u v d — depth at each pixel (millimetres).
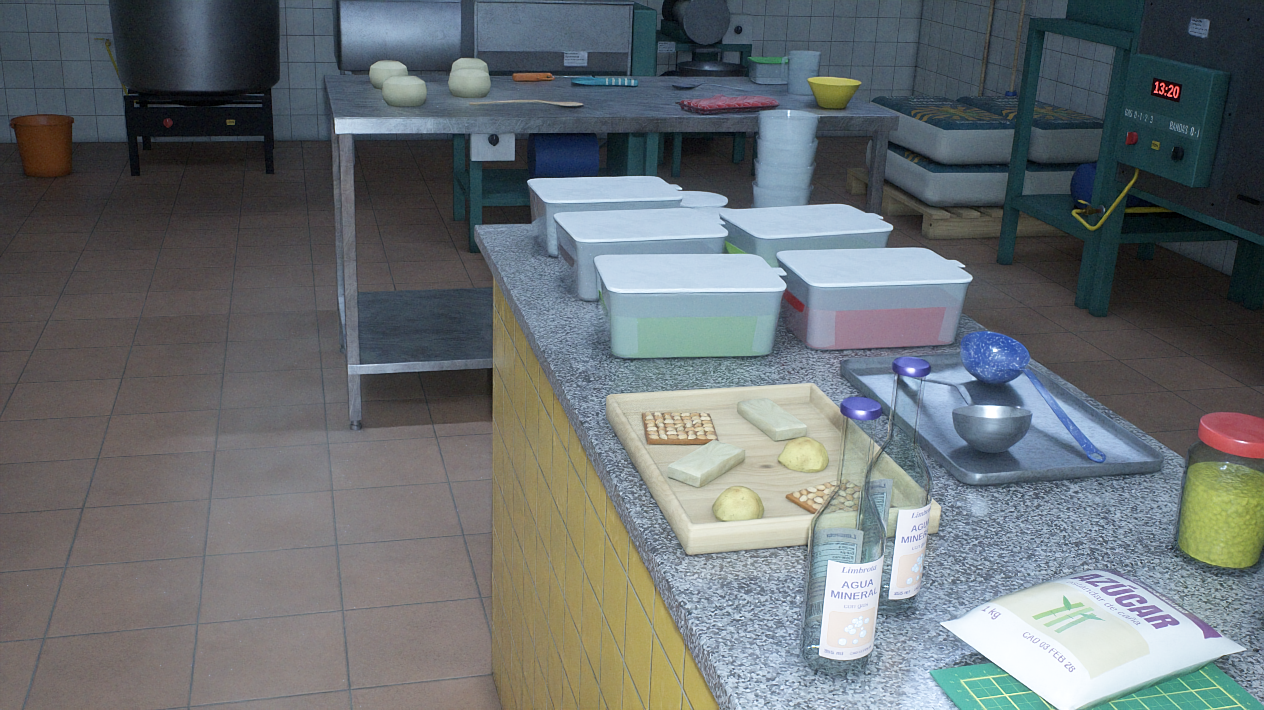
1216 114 4304
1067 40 6790
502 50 5389
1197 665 1062
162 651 2678
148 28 6421
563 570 1846
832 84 3955
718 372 1702
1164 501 1391
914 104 6478
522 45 5402
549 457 1911
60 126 6484
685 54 8045
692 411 1553
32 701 2503
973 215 6084
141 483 3392
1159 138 4525
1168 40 4563
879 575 1035
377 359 3745
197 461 3529
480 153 5380
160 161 6988
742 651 1087
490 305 4251
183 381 4064
